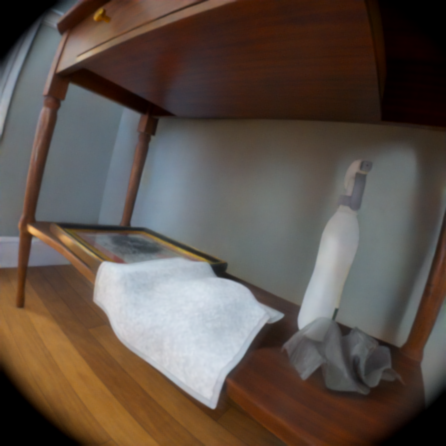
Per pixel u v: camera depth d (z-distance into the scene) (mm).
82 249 419
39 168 543
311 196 527
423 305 343
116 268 358
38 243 829
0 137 649
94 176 958
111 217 960
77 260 426
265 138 601
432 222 399
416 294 404
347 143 493
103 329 606
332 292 340
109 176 995
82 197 938
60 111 792
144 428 364
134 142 913
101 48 374
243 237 614
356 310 459
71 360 466
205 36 289
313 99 393
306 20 222
